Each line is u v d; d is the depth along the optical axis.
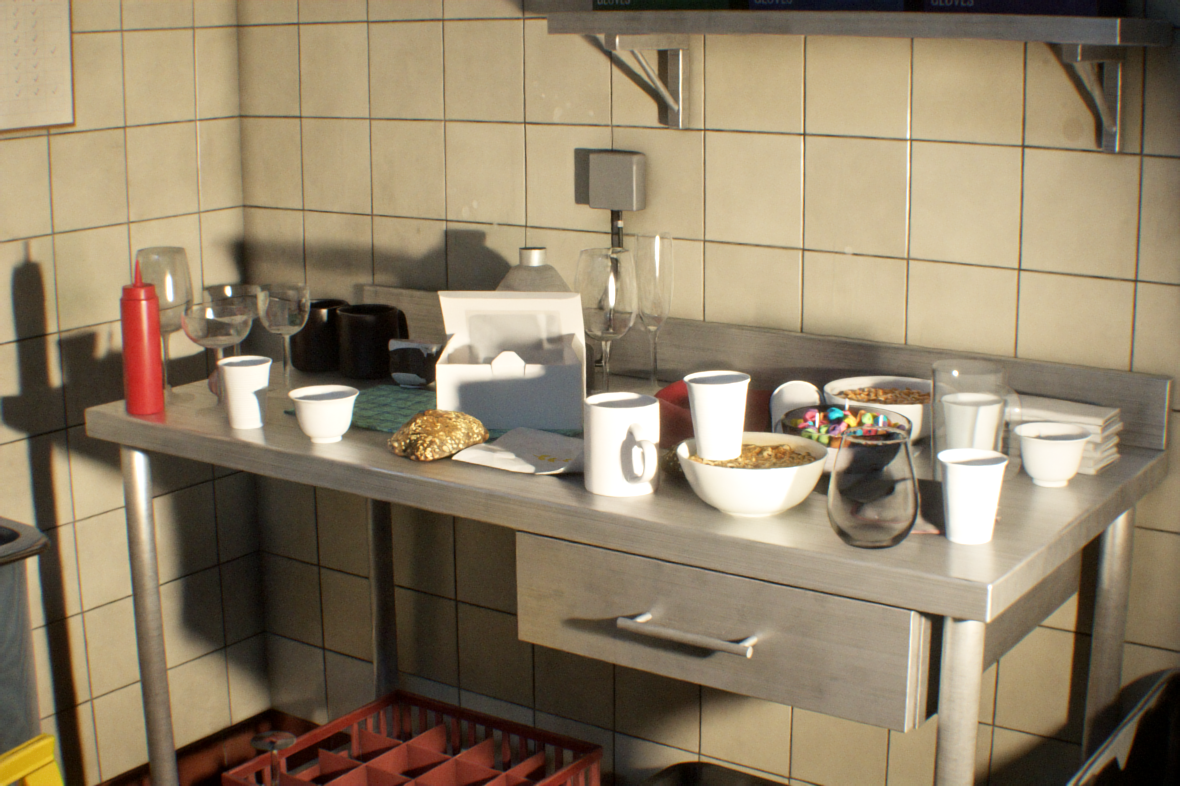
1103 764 1.742
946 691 1.602
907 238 2.157
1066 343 2.056
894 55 2.116
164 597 2.806
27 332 2.504
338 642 2.912
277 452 2.033
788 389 2.050
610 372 2.438
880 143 2.152
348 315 2.390
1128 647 2.078
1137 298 1.991
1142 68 1.933
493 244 2.549
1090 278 2.022
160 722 2.345
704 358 2.341
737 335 2.303
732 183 2.290
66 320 2.565
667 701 2.520
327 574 2.895
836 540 1.659
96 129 2.568
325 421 2.030
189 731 2.886
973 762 1.620
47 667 2.607
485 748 2.554
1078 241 2.022
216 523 2.893
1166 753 1.950
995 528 1.690
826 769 2.378
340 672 2.924
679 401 2.227
